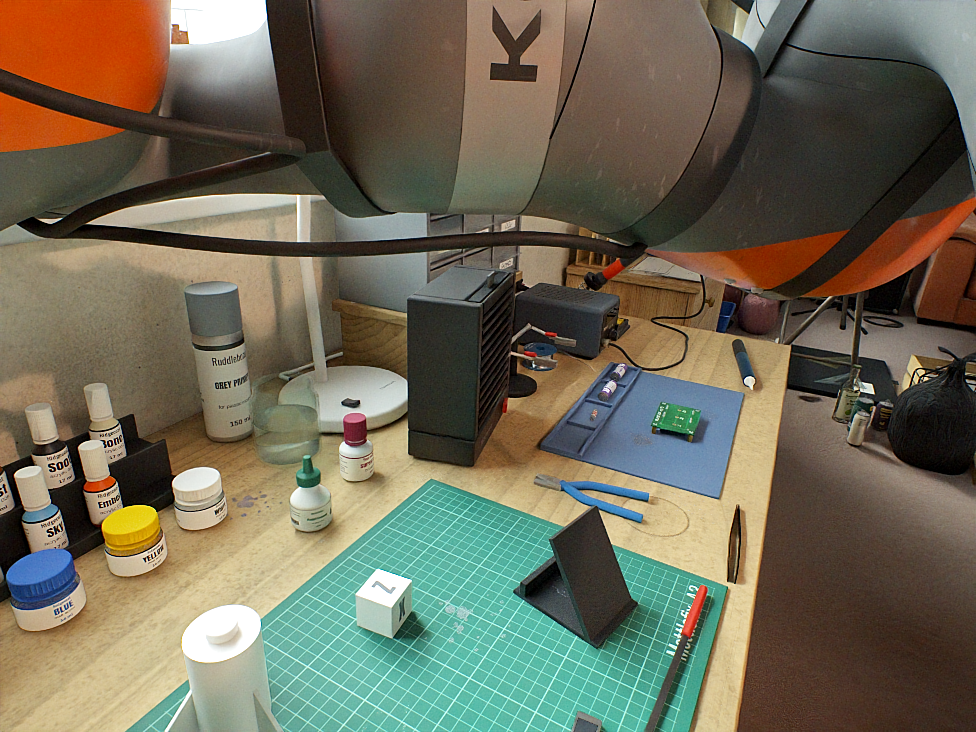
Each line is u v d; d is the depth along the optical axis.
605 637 0.447
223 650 0.323
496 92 0.208
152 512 0.498
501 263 0.994
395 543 0.538
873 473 2.166
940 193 0.270
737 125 0.244
